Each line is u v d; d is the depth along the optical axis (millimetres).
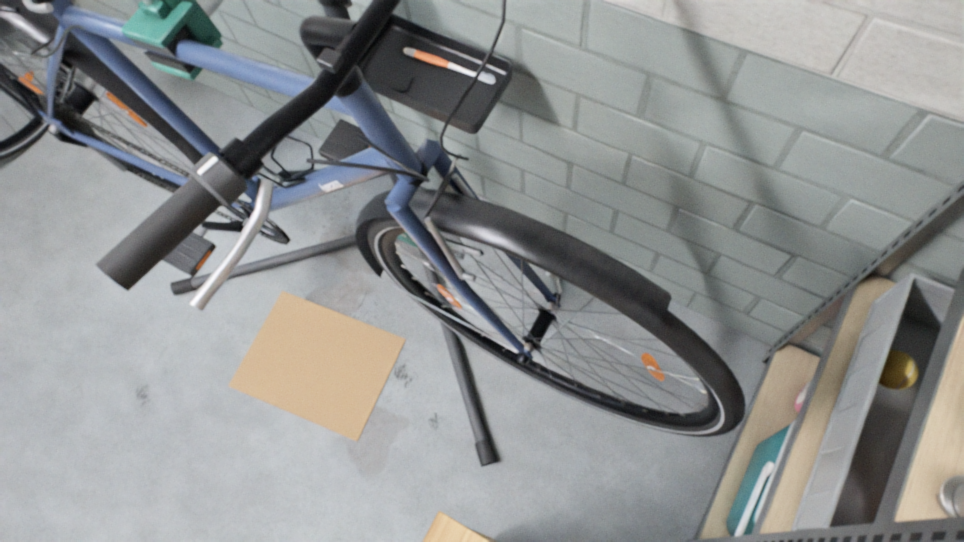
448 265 961
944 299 1147
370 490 1754
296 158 2152
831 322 1549
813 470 1157
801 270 1426
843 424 1128
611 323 1867
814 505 1090
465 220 885
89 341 1974
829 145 1084
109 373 1933
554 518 1693
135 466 1829
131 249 542
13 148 2186
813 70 977
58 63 1132
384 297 1951
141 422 1872
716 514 1576
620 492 1704
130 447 1849
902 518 717
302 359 1897
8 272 2079
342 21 651
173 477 1809
